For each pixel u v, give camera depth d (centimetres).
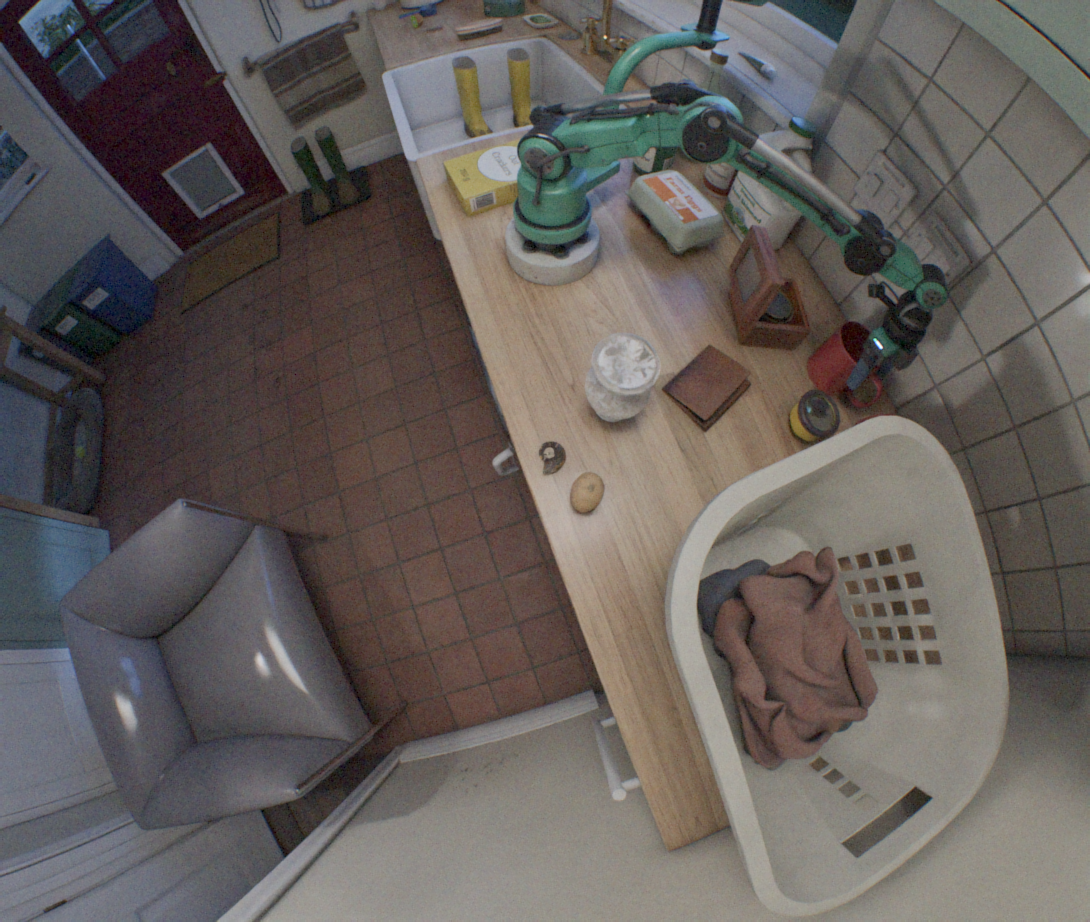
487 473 147.0
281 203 189.8
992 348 33.8
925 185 33.4
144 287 167.1
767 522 50.3
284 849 108.2
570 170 45.1
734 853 35.5
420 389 155.5
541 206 48.7
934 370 45.0
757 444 54.7
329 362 160.0
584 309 60.3
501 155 64.4
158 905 44.1
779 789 37.5
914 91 26.4
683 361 57.9
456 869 48.7
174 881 55.6
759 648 36.8
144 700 70.1
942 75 21.2
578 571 51.1
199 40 82.7
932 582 32.2
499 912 36.4
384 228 178.2
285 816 113.0
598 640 48.9
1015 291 27.4
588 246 57.8
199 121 121.9
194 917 51.5
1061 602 27.1
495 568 138.9
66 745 71.5
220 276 176.3
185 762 64.0
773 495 31.3
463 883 44.5
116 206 127.0
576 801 63.9
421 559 139.9
